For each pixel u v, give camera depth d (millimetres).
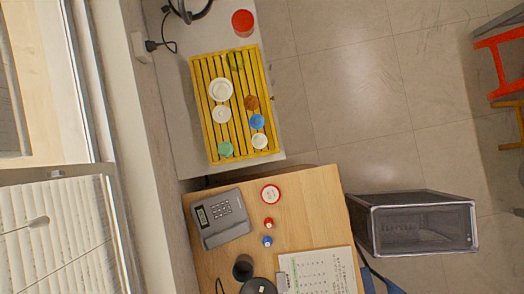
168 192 1293
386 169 2209
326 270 1447
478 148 2211
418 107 2219
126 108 1114
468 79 2223
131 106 1114
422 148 2212
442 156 2210
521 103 1989
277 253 1449
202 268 1451
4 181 626
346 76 2225
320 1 2237
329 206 1457
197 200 1459
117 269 718
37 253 507
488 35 2230
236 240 1454
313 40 2231
